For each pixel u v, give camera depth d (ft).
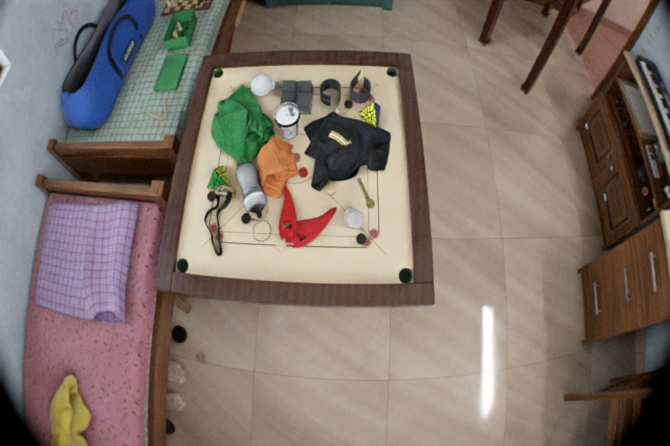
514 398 4.145
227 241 3.369
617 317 3.471
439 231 5.296
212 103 4.055
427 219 3.368
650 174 3.676
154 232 3.835
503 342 4.535
